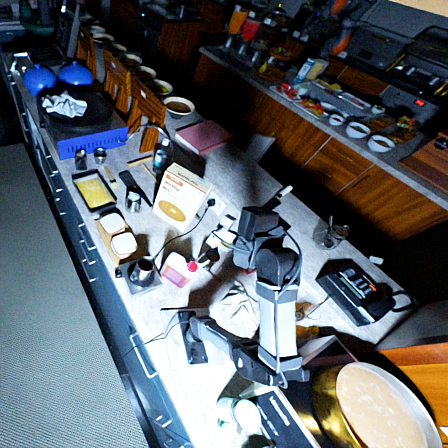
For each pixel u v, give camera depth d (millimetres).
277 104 2403
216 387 808
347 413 626
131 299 959
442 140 1656
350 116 2297
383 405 644
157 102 1250
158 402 1037
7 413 1452
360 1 2381
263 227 489
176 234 1167
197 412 763
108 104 1465
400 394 663
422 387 687
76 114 1306
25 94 1810
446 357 620
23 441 1386
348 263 983
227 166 1288
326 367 724
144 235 1147
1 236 2165
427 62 2717
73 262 2084
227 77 2801
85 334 1749
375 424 618
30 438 1396
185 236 1165
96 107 1433
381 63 3006
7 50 3003
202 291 1006
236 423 666
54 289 1924
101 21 5618
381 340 809
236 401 696
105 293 1364
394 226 1910
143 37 4036
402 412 639
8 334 1704
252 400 742
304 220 1104
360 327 829
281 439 686
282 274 439
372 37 3006
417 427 622
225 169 1272
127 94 1543
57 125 1358
